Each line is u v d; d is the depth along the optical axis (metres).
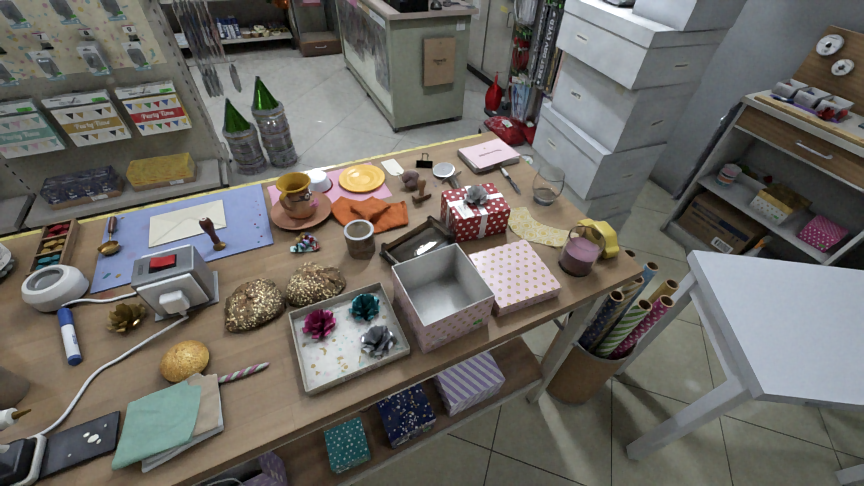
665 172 2.562
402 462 1.294
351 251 0.790
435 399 1.211
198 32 1.770
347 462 0.993
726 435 1.418
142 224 0.838
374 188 0.973
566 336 1.084
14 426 0.527
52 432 0.526
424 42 2.491
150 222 0.839
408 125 2.934
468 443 1.351
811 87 1.640
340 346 0.652
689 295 1.141
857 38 1.511
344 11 3.242
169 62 1.851
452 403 1.085
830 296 0.999
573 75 1.722
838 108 1.504
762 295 0.988
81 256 0.764
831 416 1.492
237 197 0.925
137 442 0.506
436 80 2.720
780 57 1.804
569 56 1.710
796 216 1.757
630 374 1.583
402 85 2.677
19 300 0.679
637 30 1.306
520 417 1.428
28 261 0.746
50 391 0.567
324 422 0.579
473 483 1.260
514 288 0.730
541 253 0.850
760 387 0.799
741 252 1.982
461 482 1.260
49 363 0.598
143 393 0.575
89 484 0.485
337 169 1.043
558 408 1.461
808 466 1.350
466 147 1.134
